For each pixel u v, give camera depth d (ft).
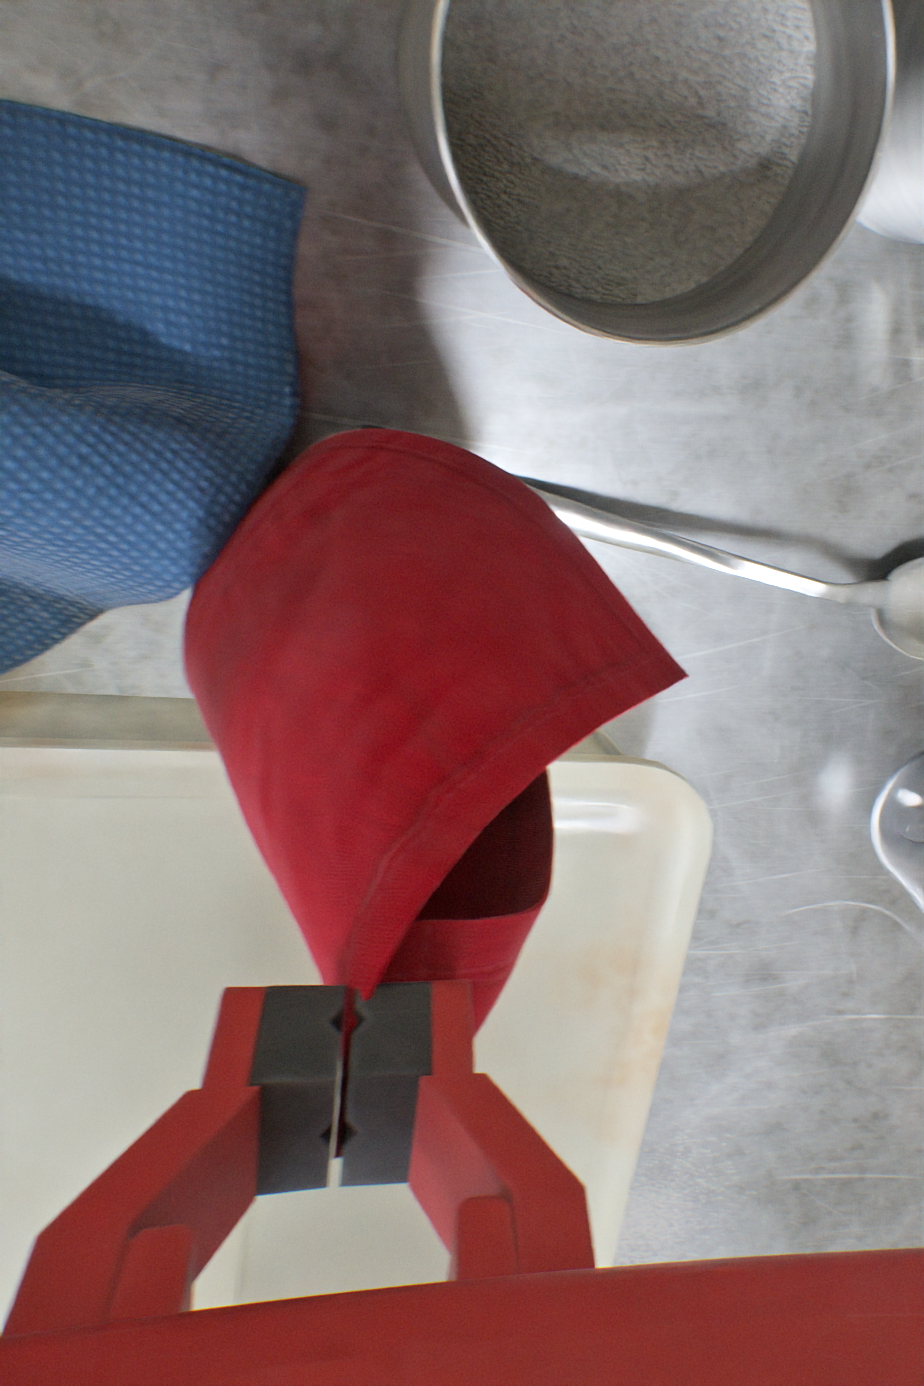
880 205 1.020
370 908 0.511
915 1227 1.839
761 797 1.401
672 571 1.236
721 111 0.809
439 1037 0.459
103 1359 0.314
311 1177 0.456
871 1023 1.622
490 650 0.688
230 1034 0.446
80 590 1.024
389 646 0.668
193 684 0.881
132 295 0.994
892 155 0.930
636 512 1.195
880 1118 1.712
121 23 0.921
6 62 0.916
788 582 1.201
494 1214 0.390
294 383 1.040
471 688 0.650
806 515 1.246
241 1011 0.457
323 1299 0.337
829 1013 1.593
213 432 0.986
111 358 1.010
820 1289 0.359
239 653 0.745
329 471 0.896
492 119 0.770
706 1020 1.543
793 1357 0.339
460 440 1.118
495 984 0.541
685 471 1.189
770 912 1.487
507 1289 0.345
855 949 1.552
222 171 0.969
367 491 0.840
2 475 0.891
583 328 0.722
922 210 0.940
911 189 0.930
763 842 1.433
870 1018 1.617
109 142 0.944
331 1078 0.435
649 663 0.807
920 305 1.173
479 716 0.631
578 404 1.130
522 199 0.802
